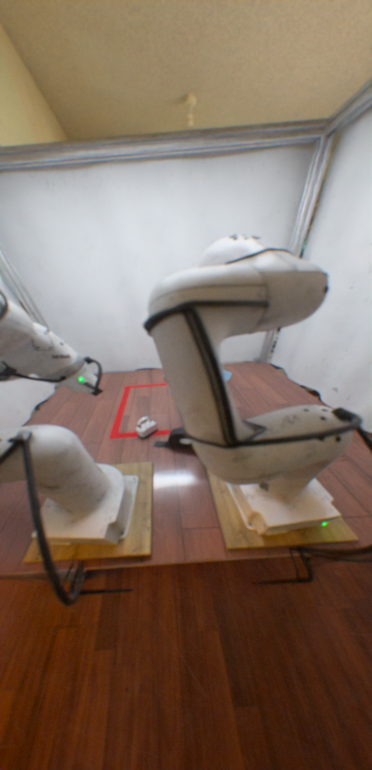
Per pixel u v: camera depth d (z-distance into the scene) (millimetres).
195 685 549
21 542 342
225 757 464
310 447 186
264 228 621
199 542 323
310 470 235
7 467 198
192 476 433
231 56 1577
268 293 159
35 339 256
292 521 274
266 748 470
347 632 611
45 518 302
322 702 515
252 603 679
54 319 804
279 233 633
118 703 534
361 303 497
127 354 934
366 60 1437
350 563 752
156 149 477
